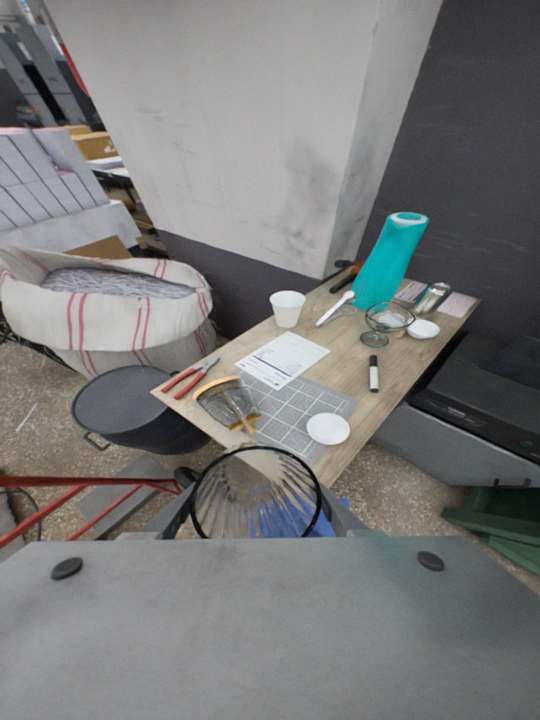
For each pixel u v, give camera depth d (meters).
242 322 1.458
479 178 0.564
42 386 1.583
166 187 0.905
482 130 0.507
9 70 3.770
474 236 0.655
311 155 0.553
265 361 0.605
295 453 0.456
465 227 0.650
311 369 0.591
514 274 0.671
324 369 0.590
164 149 0.772
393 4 0.365
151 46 0.561
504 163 0.525
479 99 0.479
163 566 0.061
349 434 0.481
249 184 0.700
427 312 0.664
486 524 0.836
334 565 0.063
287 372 0.580
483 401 0.649
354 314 0.725
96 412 0.796
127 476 1.203
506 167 0.528
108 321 0.875
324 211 0.638
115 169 1.960
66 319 0.845
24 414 1.450
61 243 1.175
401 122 0.564
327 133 0.504
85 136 1.943
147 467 1.229
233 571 0.060
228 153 0.662
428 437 0.871
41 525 1.081
